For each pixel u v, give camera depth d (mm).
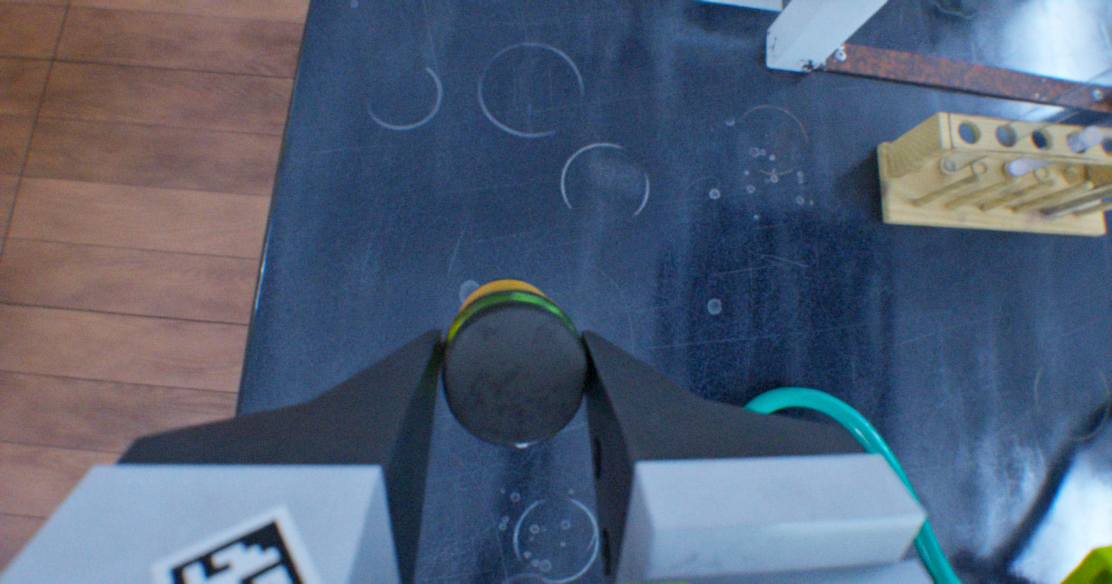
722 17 466
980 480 419
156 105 1238
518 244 421
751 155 448
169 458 73
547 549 388
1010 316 443
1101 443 431
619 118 444
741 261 432
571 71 448
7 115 1209
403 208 419
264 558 58
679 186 439
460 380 109
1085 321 447
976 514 414
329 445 77
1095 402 436
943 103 470
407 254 414
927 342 433
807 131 455
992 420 427
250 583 56
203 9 1285
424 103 434
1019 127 391
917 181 445
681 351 418
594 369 114
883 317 434
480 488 391
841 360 426
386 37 441
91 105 1227
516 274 418
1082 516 420
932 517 411
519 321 110
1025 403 432
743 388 417
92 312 1155
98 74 1240
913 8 484
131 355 1148
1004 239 453
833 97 462
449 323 408
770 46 458
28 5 1255
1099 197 402
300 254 408
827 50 429
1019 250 453
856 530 70
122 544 58
